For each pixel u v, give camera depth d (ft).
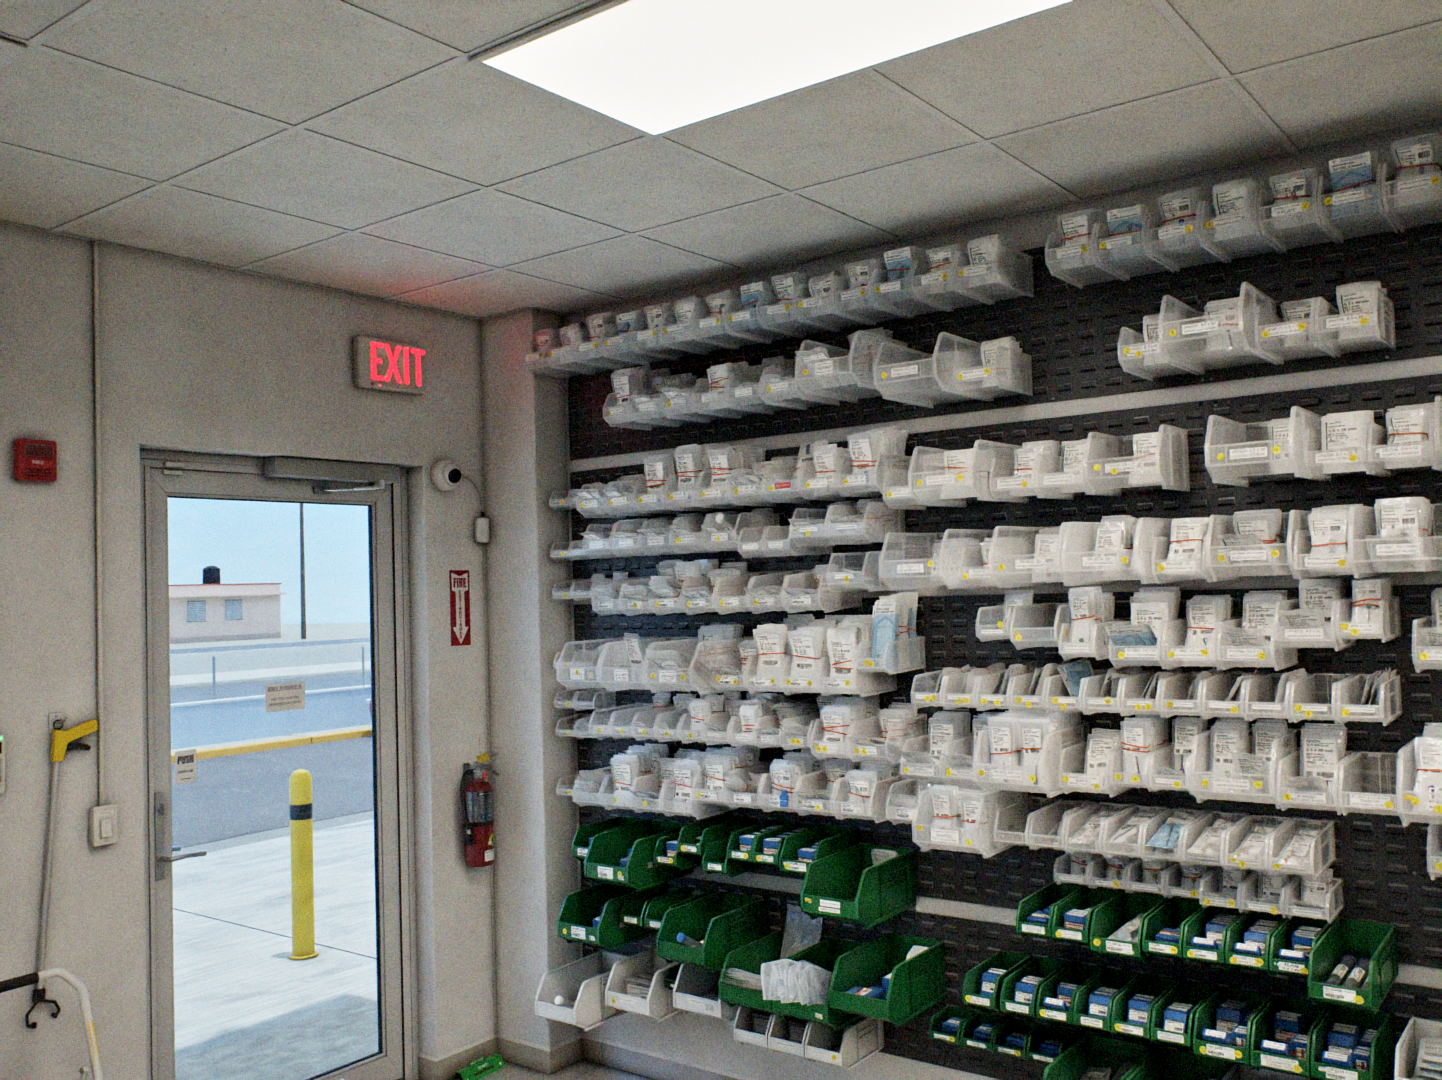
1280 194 10.535
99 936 12.331
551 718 16.093
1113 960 12.005
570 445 16.502
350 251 13.307
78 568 12.343
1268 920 11.117
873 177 11.418
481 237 12.938
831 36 8.376
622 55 8.571
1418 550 9.403
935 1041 13.143
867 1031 13.245
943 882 13.111
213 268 13.668
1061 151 10.879
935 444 13.210
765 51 8.578
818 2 7.883
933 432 13.254
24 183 10.879
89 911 12.265
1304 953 10.169
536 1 7.836
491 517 16.573
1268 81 9.472
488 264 13.997
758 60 8.721
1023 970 12.116
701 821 14.477
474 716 16.338
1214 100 9.818
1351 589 10.787
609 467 16.095
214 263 13.609
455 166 10.786
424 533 15.842
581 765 16.288
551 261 13.953
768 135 10.278
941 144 10.614
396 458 15.530
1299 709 10.190
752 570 14.671
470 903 16.129
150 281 13.084
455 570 16.195
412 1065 15.689
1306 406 11.016
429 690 15.767
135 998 12.586
